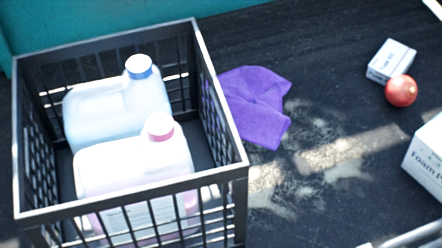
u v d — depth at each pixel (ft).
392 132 3.514
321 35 4.169
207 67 2.710
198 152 3.445
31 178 3.393
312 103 3.707
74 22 3.957
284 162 3.395
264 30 4.230
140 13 4.110
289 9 4.395
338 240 3.022
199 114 3.535
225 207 2.534
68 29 3.987
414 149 3.128
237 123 3.574
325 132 3.537
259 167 3.378
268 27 4.252
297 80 3.856
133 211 2.666
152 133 2.421
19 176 2.327
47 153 3.213
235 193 2.450
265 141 3.500
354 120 3.593
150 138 2.460
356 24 4.246
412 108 3.644
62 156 3.467
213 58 4.042
